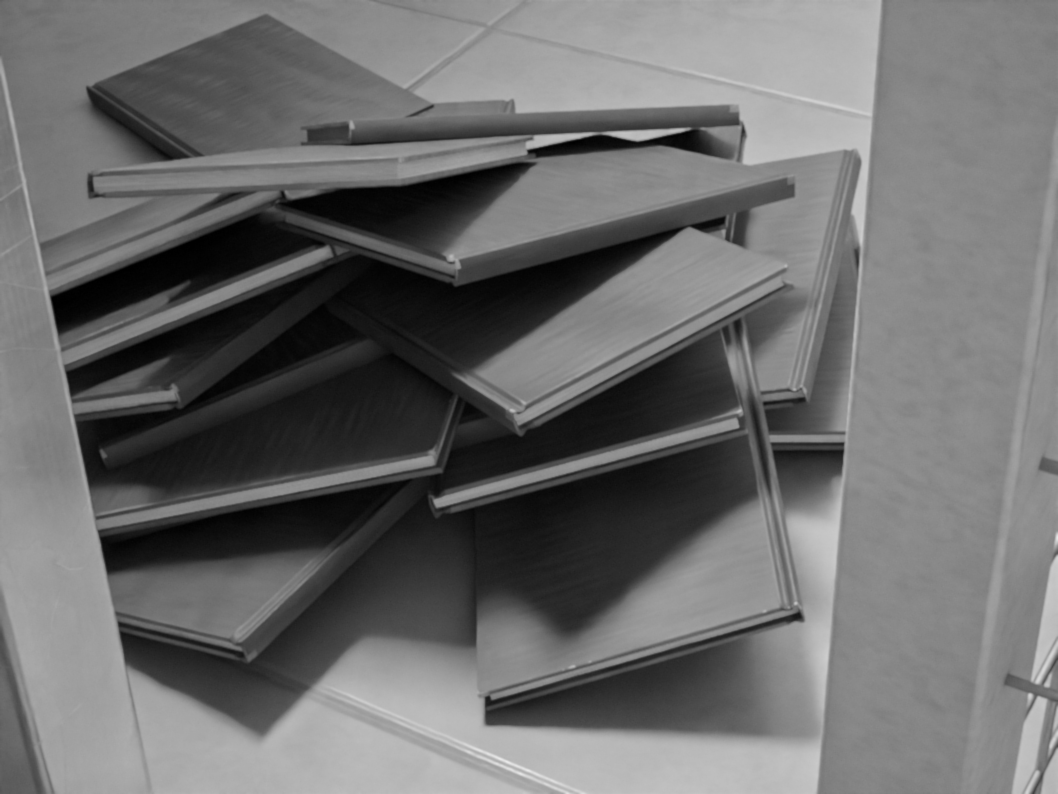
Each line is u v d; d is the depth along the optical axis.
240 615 0.776
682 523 0.799
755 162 1.127
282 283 0.843
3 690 0.379
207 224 0.856
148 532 0.837
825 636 0.810
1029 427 0.313
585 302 0.806
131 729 0.414
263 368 0.872
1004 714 0.368
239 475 0.811
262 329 0.844
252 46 1.225
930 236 0.299
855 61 1.226
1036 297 0.296
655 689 0.789
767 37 1.256
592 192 0.861
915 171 0.295
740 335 0.873
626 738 0.768
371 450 0.795
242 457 0.825
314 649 0.813
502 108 1.144
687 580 0.775
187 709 0.787
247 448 0.831
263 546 0.818
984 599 0.332
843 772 0.373
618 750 0.763
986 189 0.290
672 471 0.824
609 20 1.282
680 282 0.796
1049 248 0.291
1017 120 0.281
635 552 0.797
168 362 0.831
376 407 0.829
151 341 0.875
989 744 0.363
